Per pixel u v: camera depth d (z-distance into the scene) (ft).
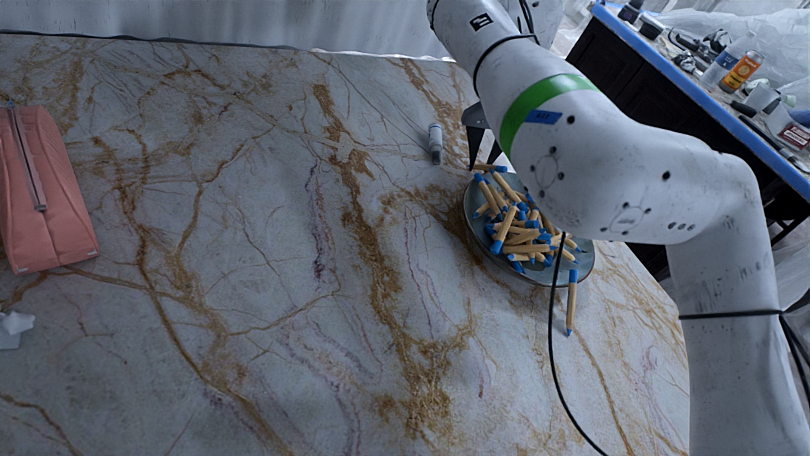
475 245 2.922
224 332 1.985
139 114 2.608
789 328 1.466
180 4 3.012
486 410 2.201
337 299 2.300
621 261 3.386
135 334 1.845
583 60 6.393
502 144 1.704
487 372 2.342
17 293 1.775
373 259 2.549
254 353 1.974
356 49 3.946
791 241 10.686
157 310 1.939
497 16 2.041
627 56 5.844
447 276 2.666
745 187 1.579
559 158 1.383
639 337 2.925
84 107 2.495
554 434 2.248
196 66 3.064
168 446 1.640
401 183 3.049
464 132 3.744
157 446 1.627
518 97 1.602
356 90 3.570
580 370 2.572
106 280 1.940
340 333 2.185
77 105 2.486
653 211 1.382
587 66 6.338
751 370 1.464
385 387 2.092
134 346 1.814
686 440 2.521
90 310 1.839
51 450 1.505
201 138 2.663
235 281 2.160
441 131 3.450
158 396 1.732
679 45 6.133
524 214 2.908
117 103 2.601
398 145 3.307
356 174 2.946
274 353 2.007
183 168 2.475
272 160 2.756
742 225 1.550
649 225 1.424
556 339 2.657
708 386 1.542
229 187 2.506
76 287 1.875
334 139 3.092
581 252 3.071
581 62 6.427
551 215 1.450
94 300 1.869
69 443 1.536
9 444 1.472
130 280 1.979
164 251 2.125
